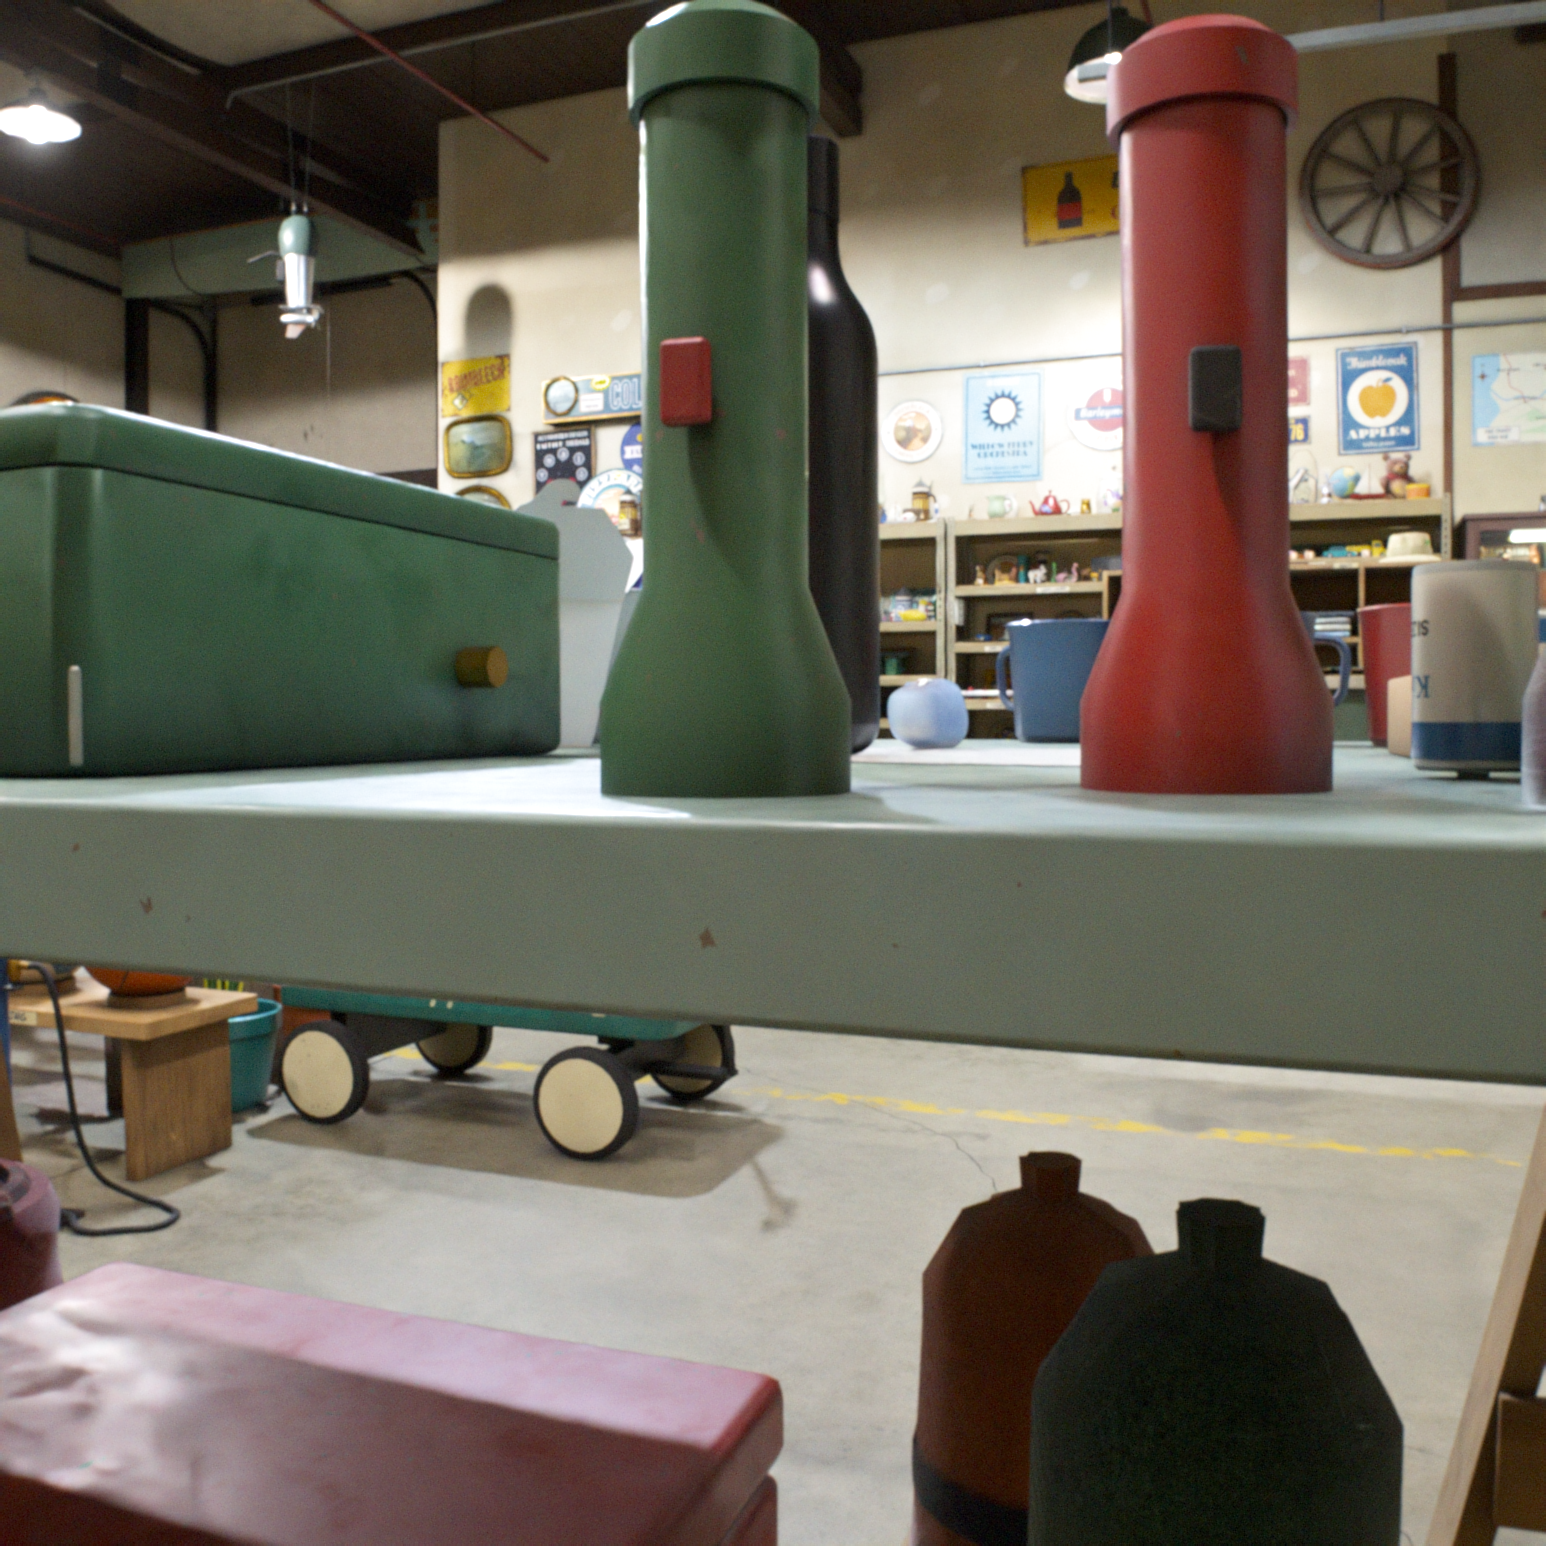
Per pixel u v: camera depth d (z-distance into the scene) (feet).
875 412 2.017
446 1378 2.910
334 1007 8.873
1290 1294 1.664
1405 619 2.522
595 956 0.906
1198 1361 1.579
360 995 8.795
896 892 0.831
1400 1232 6.868
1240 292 1.096
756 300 1.081
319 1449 2.611
